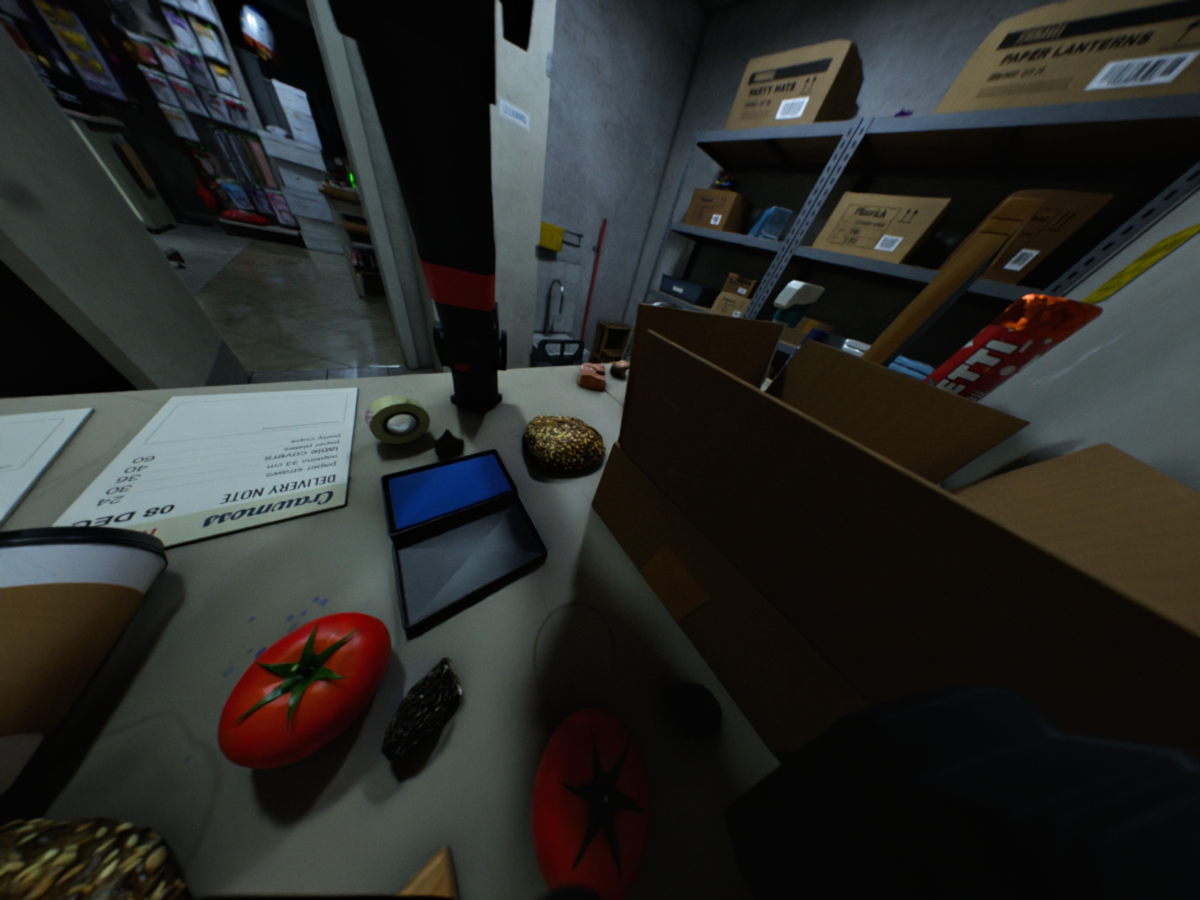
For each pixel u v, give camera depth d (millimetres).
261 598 166
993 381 263
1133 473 164
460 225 166
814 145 1279
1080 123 778
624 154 1903
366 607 175
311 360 1759
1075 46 734
